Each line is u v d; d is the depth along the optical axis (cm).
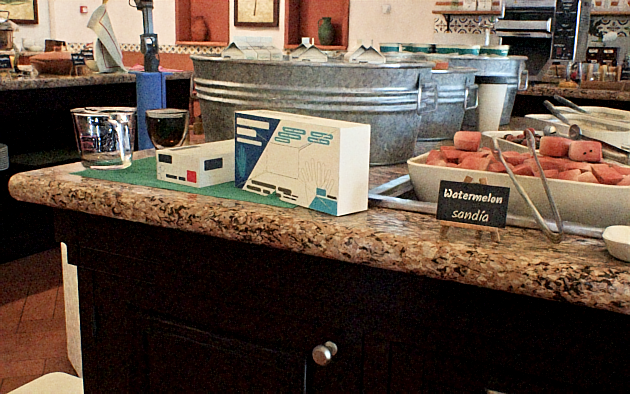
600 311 84.0
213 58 141.0
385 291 97.4
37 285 326.7
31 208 418.3
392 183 115.8
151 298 122.4
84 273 129.5
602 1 639.2
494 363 93.1
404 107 136.3
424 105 142.6
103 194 112.8
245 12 839.9
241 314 113.5
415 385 101.0
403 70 133.3
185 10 898.0
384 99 133.5
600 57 631.2
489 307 90.6
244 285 110.7
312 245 95.2
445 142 171.9
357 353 104.3
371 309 99.1
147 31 373.9
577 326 85.7
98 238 122.5
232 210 102.1
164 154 118.5
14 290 319.8
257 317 112.0
